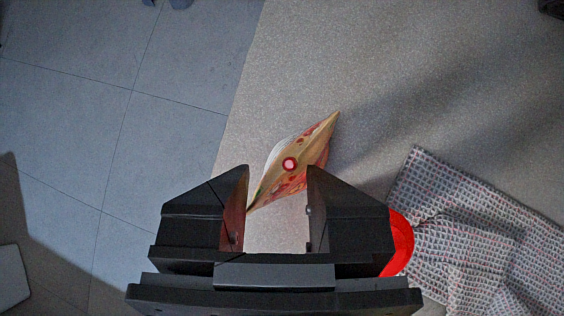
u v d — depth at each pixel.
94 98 1.376
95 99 1.375
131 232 1.334
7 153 1.427
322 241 0.126
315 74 0.381
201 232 0.111
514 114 0.355
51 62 1.414
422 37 0.370
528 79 0.354
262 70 0.387
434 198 0.360
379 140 0.371
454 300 0.336
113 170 1.352
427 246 0.333
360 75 0.376
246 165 0.200
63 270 1.366
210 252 0.102
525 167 0.351
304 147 0.186
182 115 1.329
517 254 0.345
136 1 1.376
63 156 1.383
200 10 1.341
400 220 0.213
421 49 0.370
